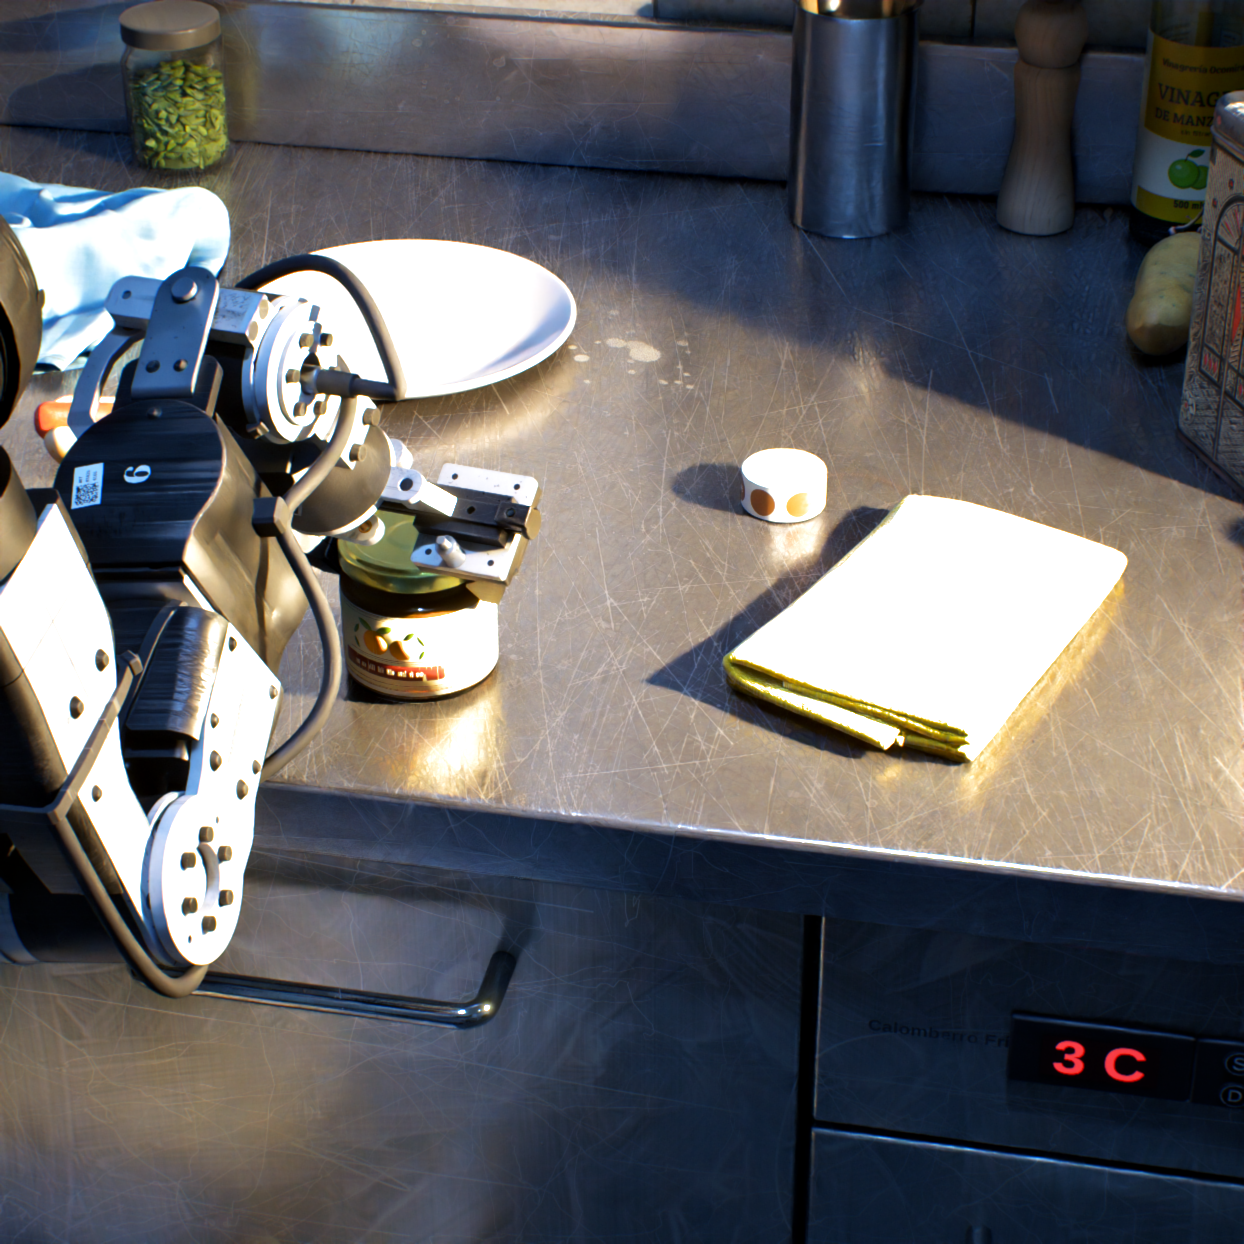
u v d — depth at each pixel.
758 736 1.141
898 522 1.259
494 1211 1.242
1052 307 1.509
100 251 1.505
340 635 1.213
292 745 0.941
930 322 1.493
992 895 1.070
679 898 1.105
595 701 1.165
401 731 1.146
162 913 0.850
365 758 1.129
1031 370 1.440
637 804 1.099
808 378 1.434
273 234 1.604
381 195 1.654
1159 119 1.531
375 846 1.123
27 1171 1.294
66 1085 1.256
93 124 1.744
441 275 1.528
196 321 0.947
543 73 1.660
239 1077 1.230
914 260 1.565
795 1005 1.138
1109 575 1.245
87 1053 1.242
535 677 1.182
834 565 1.234
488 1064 1.193
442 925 1.154
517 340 1.456
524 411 1.402
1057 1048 1.115
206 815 0.878
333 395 0.979
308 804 1.118
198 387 0.934
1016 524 1.249
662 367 1.446
